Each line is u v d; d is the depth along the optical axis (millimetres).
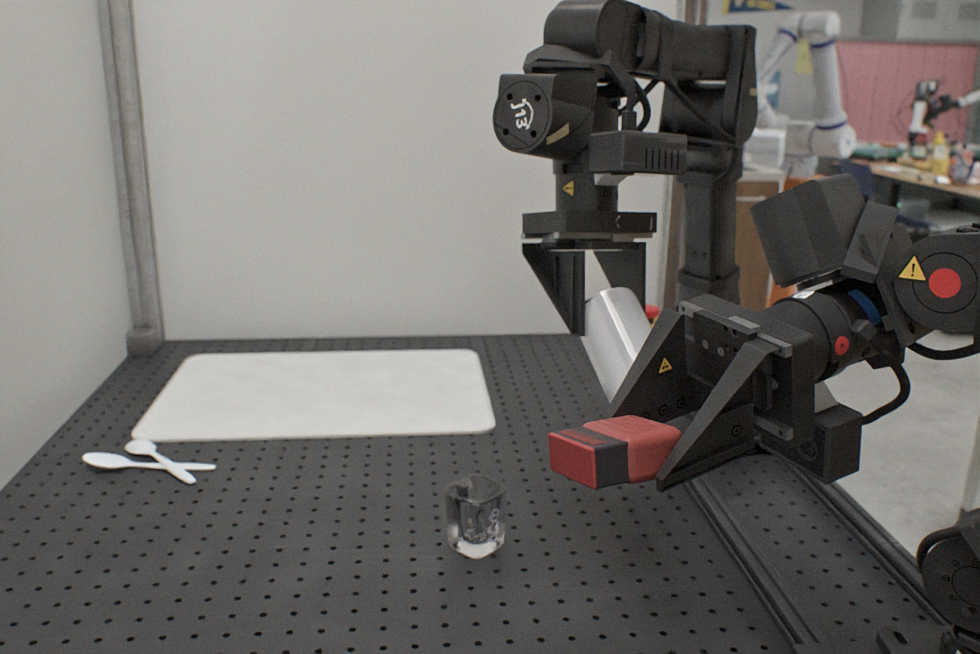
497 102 689
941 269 502
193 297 1395
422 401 1158
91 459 960
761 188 3363
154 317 1358
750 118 912
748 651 669
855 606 727
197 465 965
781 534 841
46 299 1031
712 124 839
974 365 3870
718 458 513
